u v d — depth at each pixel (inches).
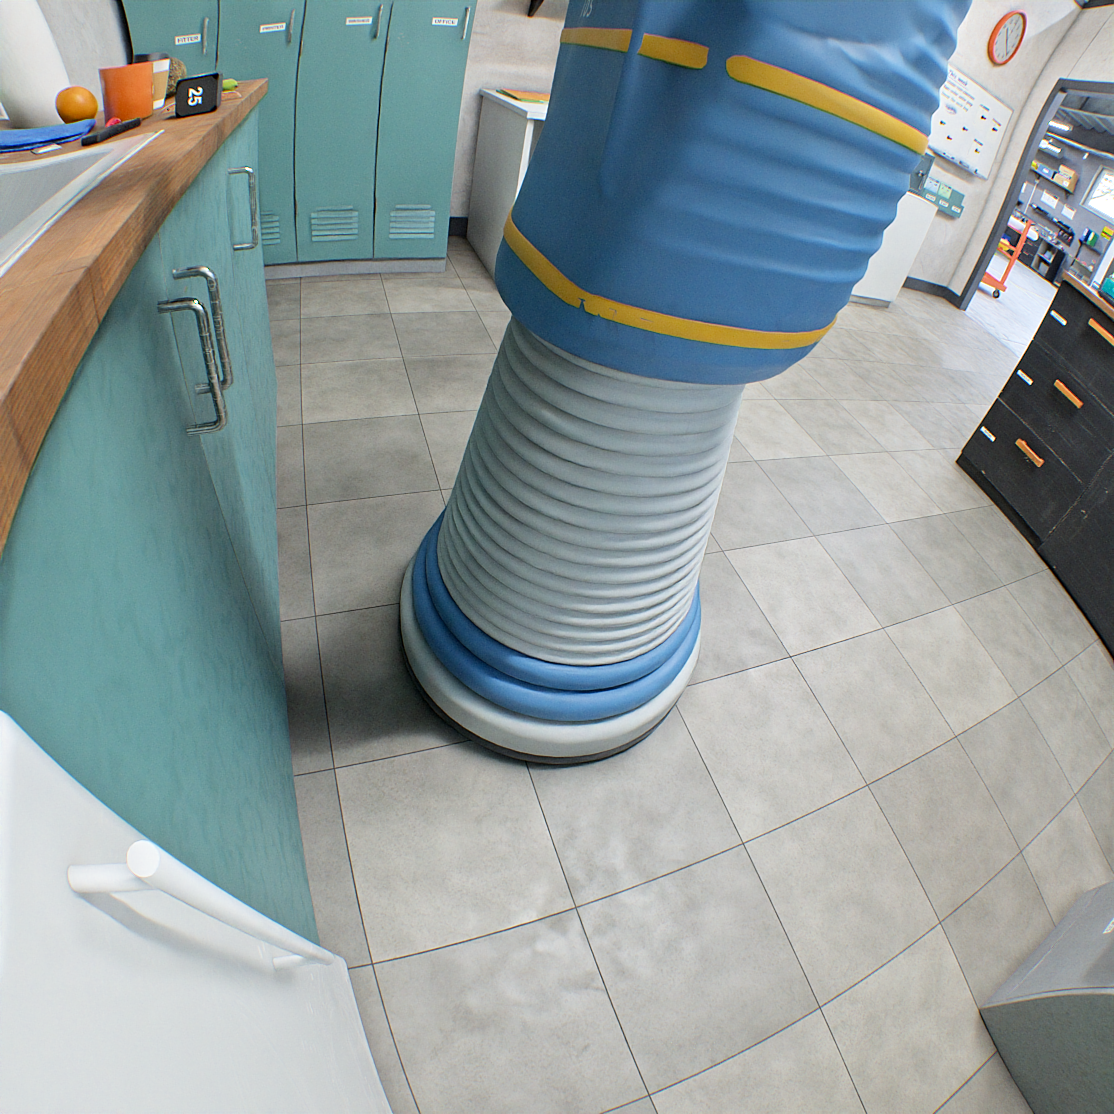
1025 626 59.57
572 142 18.64
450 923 31.97
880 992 31.31
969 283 149.35
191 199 19.29
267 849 21.47
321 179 74.17
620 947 32.53
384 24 58.99
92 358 10.53
